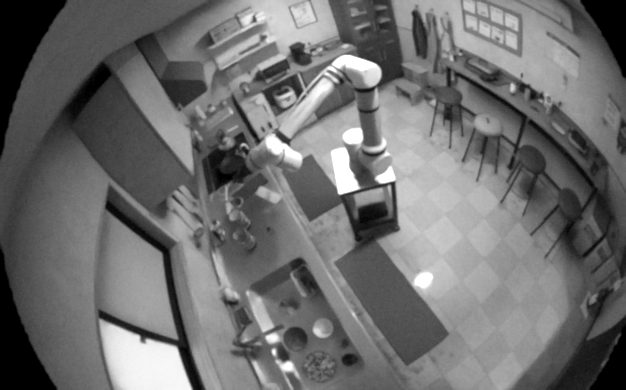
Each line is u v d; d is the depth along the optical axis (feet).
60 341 0.615
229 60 8.465
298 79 10.094
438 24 7.542
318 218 8.744
